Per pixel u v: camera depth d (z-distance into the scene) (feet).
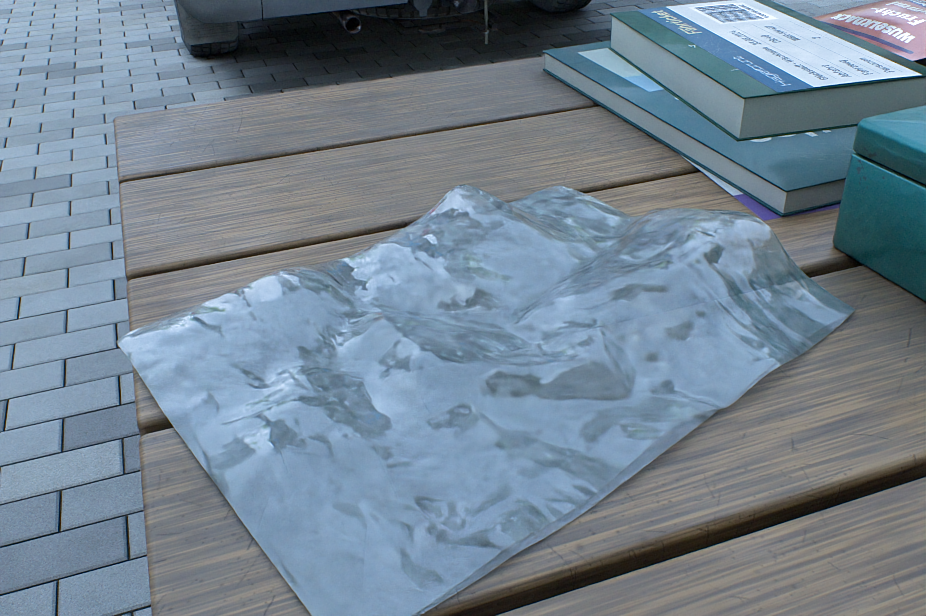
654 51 2.084
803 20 2.174
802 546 0.953
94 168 8.511
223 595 0.920
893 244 1.378
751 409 1.150
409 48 11.621
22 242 7.241
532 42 11.683
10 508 4.656
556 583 0.940
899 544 0.951
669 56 2.013
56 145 9.055
